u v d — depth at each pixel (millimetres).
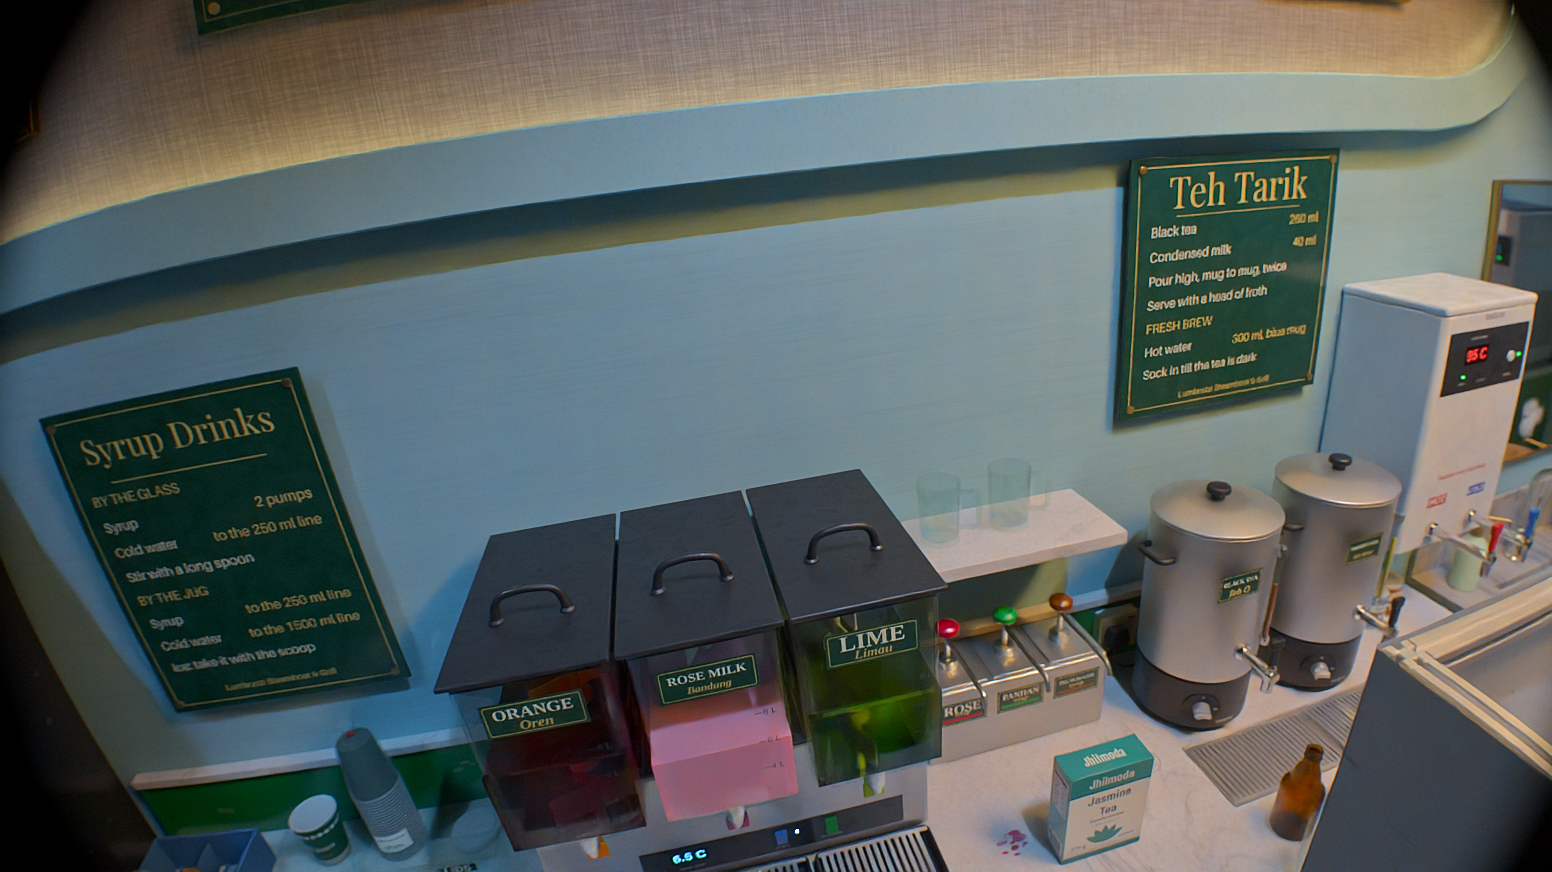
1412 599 1534
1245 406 1387
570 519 1182
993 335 1221
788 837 1109
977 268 1173
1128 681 1441
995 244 1165
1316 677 1310
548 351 1081
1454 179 1311
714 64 985
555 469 1147
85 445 952
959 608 1411
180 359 969
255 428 1004
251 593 1087
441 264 1007
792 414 1197
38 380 924
